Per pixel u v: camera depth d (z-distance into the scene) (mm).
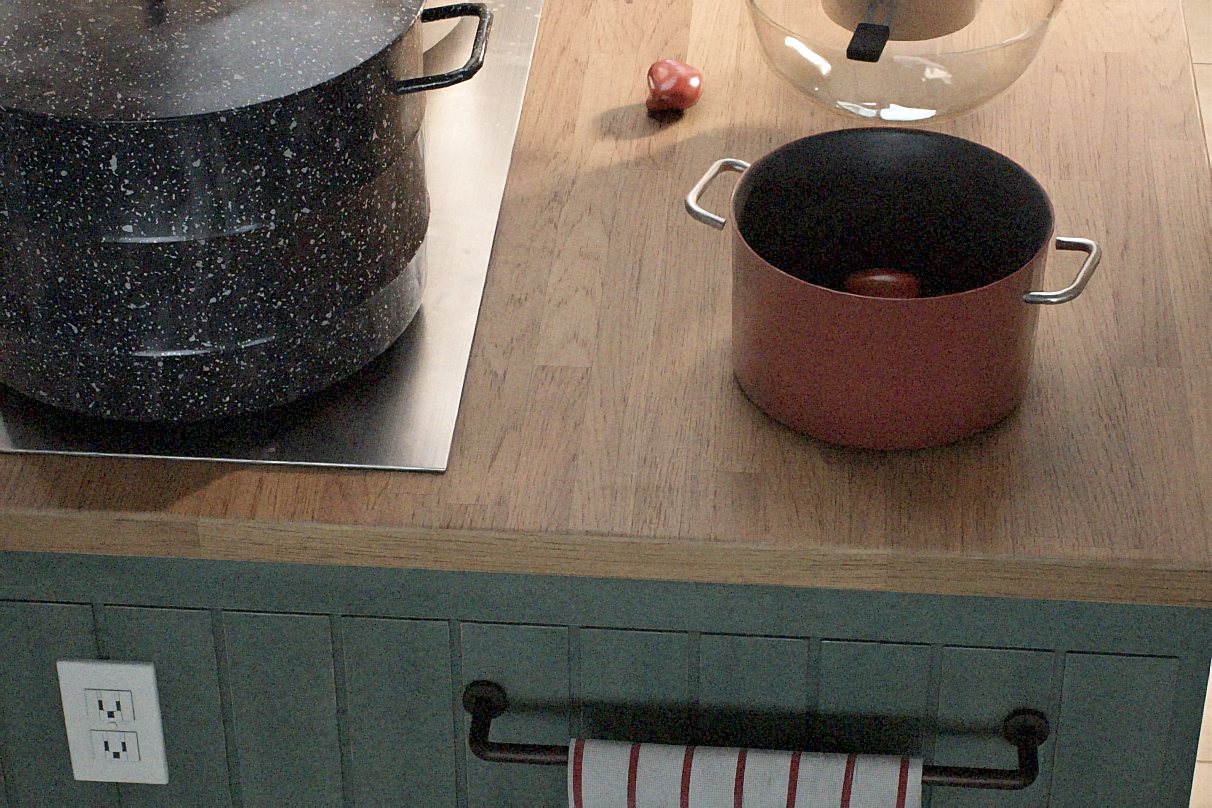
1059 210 2176
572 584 1917
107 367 1895
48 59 1810
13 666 2007
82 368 1901
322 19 1854
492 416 1962
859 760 1915
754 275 1902
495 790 2040
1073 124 2281
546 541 1860
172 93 1786
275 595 1945
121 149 1789
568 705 1987
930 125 2282
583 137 2270
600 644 1951
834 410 1911
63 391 1921
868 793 1916
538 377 2000
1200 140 2259
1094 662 1924
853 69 2357
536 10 2436
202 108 1777
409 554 1876
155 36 1822
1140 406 1968
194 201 1817
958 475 1905
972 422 1926
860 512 1872
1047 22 2420
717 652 1946
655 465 1915
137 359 1887
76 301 1867
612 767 1921
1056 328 2046
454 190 2198
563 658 1961
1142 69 2353
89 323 1875
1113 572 1836
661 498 1886
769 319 1905
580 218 2171
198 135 1789
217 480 1905
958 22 2228
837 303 1858
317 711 2009
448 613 1942
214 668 1993
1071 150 2249
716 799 1926
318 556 1883
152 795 2071
